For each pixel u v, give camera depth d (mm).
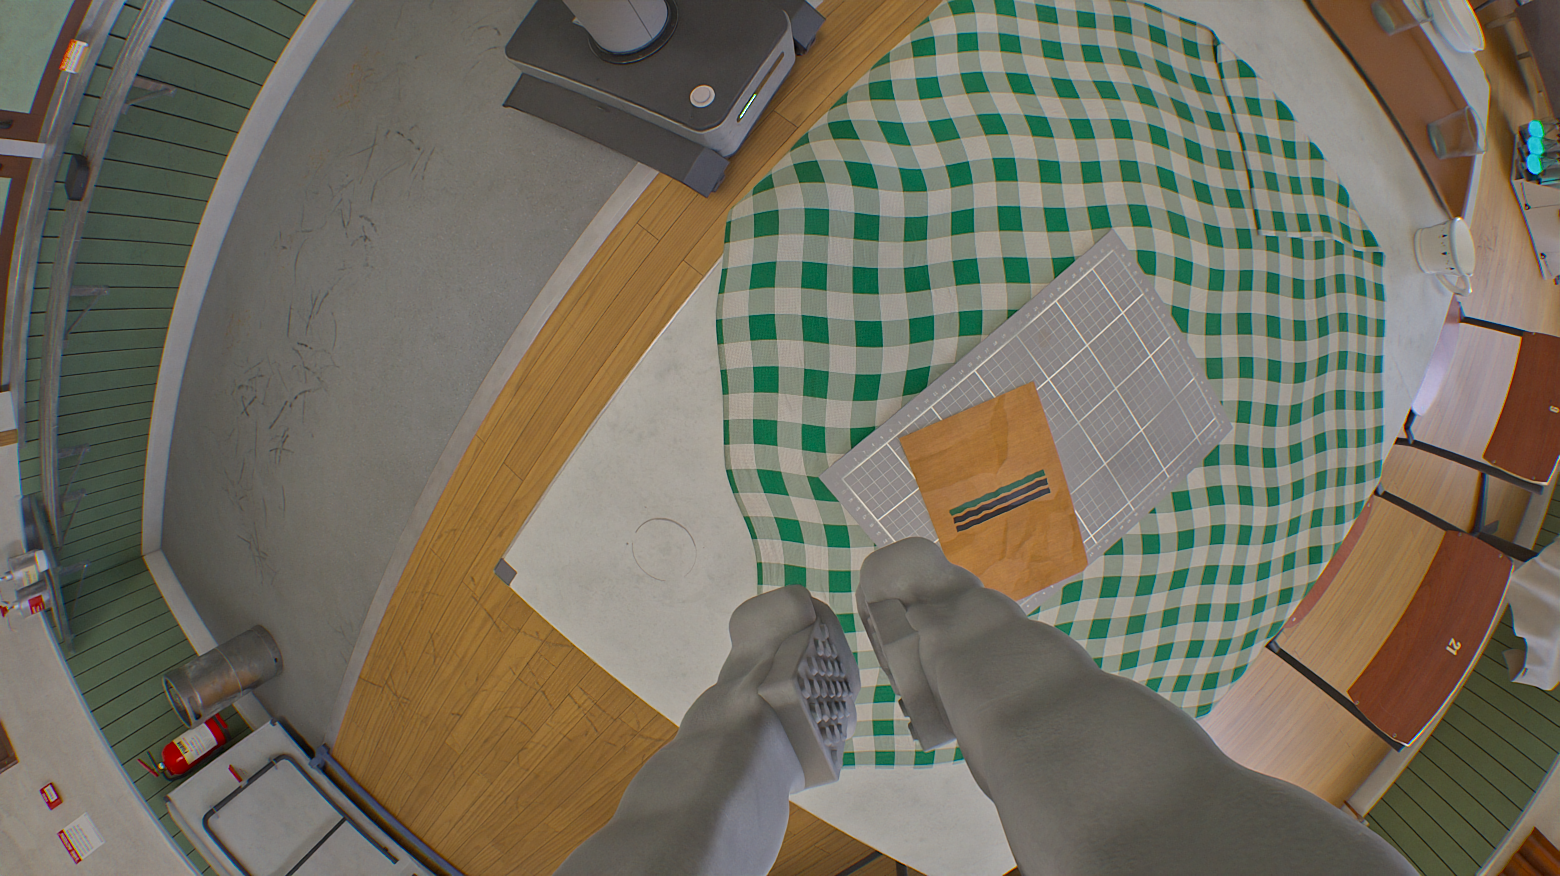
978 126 421
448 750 1506
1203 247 415
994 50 405
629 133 1005
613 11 734
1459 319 593
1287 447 434
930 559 91
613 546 511
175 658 1373
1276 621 459
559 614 529
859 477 476
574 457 500
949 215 437
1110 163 414
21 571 568
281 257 1283
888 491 476
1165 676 484
